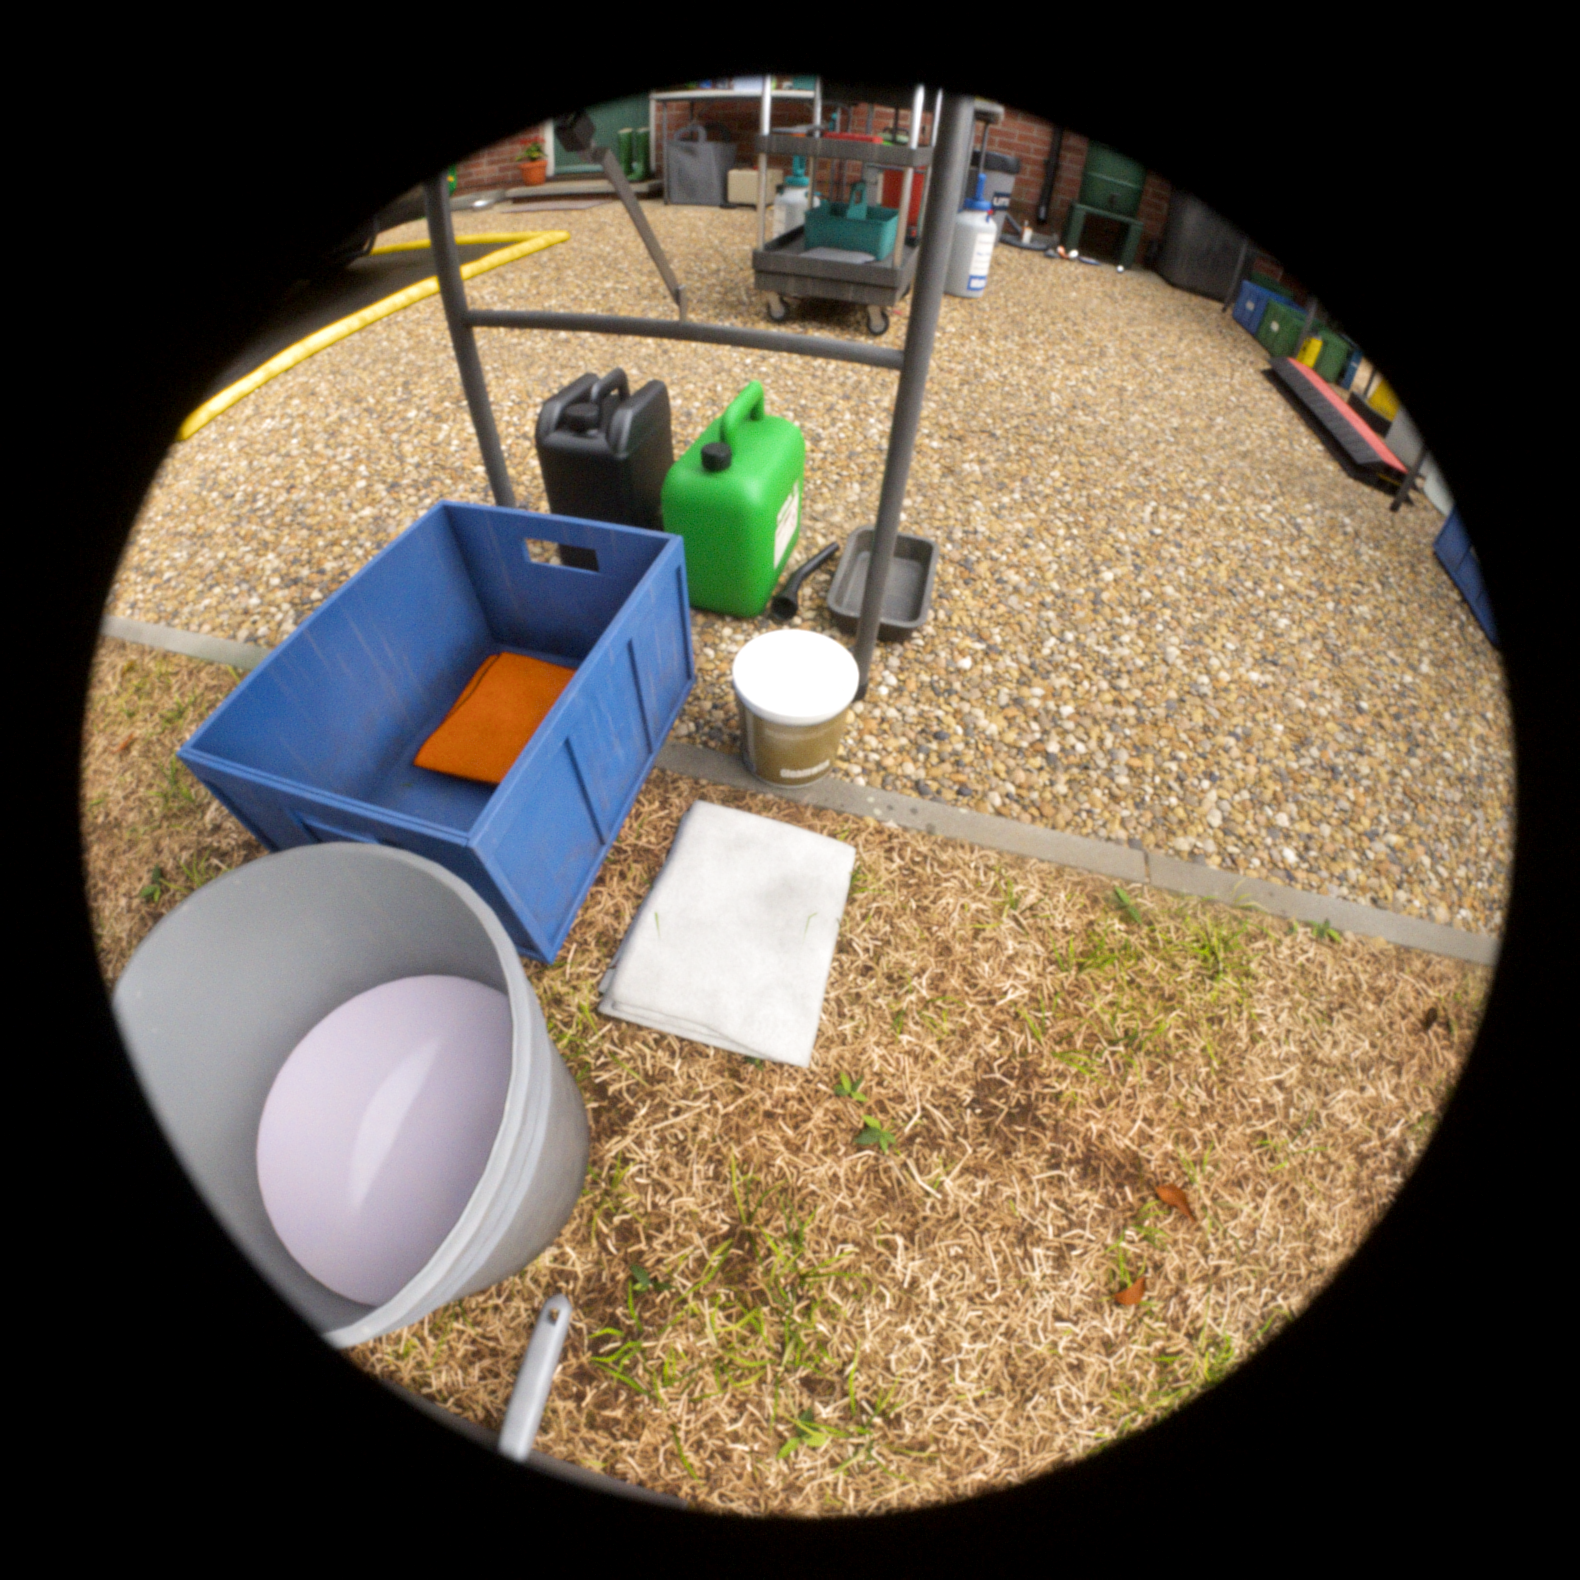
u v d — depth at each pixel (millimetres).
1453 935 656
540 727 472
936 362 1694
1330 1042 579
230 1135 346
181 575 940
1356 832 751
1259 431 1657
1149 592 1043
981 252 2085
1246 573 1119
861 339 1778
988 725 819
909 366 505
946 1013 584
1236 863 710
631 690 623
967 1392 403
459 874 467
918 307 467
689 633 737
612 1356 403
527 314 538
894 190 2280
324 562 964
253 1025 375
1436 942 649
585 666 515
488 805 426
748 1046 538
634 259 2366
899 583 983
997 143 3140
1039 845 703
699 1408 392
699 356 1602
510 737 689
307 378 1512
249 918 345
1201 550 1156
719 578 857
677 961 580
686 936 596
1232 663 943
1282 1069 559
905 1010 583
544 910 544
